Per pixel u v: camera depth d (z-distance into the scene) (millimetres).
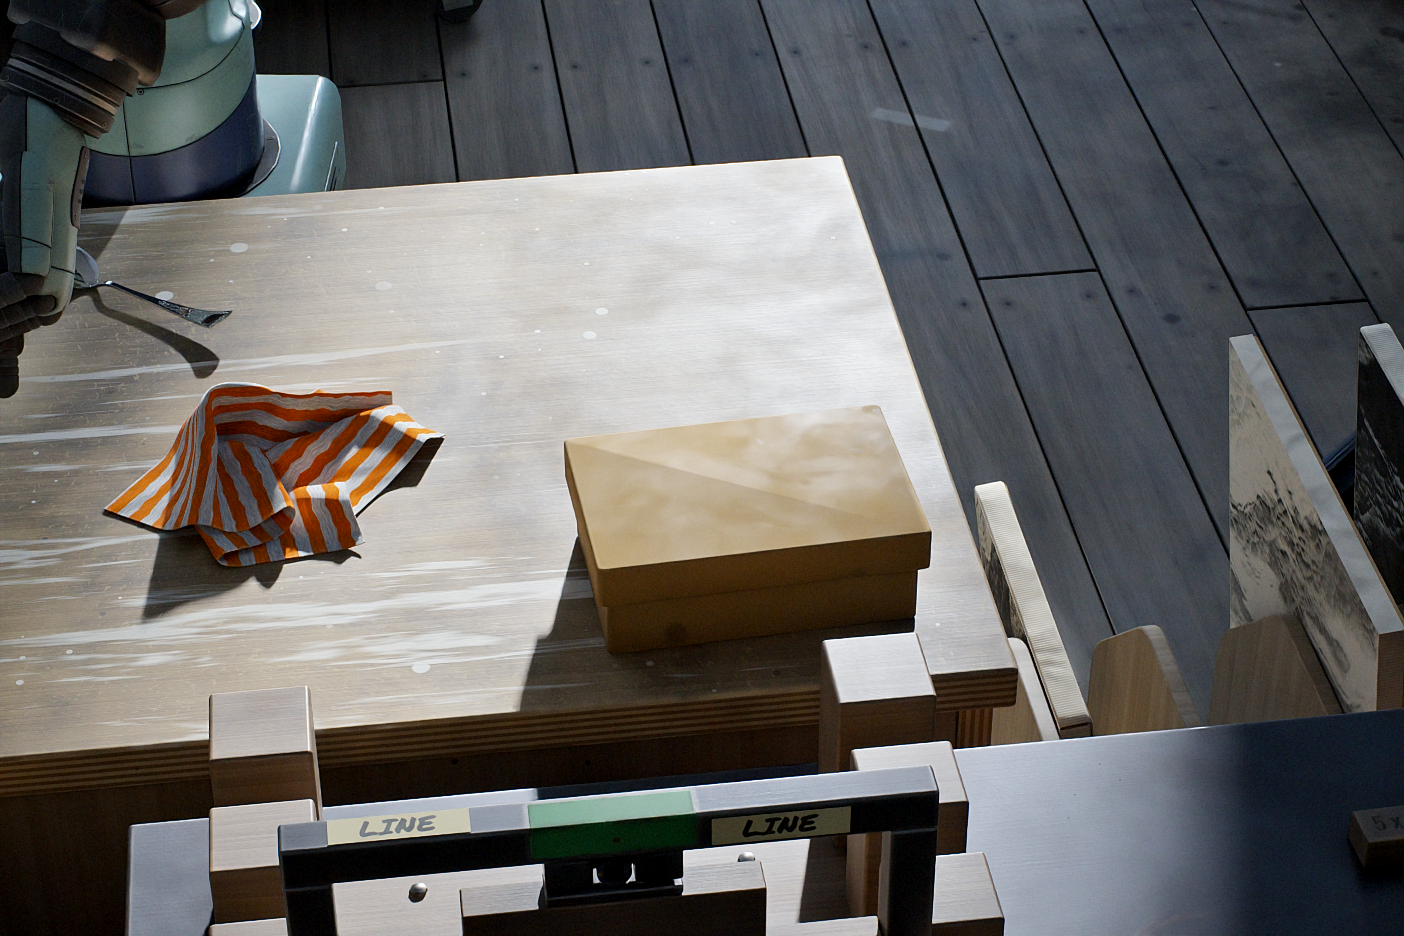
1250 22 3872
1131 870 1288
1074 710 1744
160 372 1604
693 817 1054
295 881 1047
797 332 1634
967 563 1465
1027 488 3041
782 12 3900
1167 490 3039
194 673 1399
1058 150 3603
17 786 1359
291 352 1620
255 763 1208
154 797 1390
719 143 3620
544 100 3709
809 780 1068
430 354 1617
